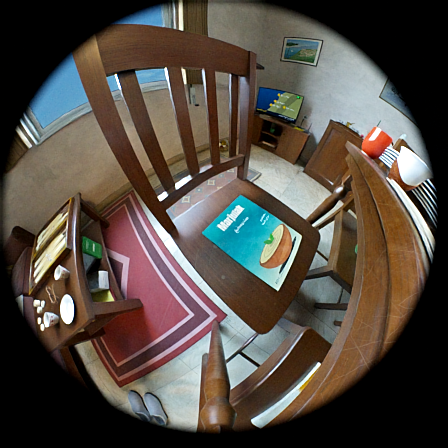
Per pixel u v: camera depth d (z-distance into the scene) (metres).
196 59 0.103
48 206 0.386
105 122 0.086
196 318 0.504
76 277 0.216
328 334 0.346
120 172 0.899
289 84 0.871
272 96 1.058
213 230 0.341
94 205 0.826
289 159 1.483
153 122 0.822
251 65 0.144
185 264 0.698
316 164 1.143
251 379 0.122
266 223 0.358
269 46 0.530
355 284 0.081
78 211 0.416
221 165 0.352
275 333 0.436
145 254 0.708
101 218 0.715
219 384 0.081
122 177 0.949
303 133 1.045
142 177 0.186
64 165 0.405
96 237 0.600
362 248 0.104
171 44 0.059
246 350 0.387
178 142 1.199
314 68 0.478
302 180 1.262
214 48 0.092
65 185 0.480
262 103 1.238
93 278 0.407
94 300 0.357
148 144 0.175
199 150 1.510
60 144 0.301
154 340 0.389
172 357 0.339
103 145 0.611
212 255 0.304
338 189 0.307
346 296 0.477
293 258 0.290
